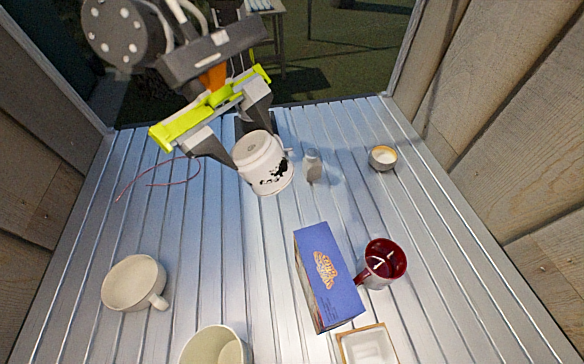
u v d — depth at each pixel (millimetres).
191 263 550
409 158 736
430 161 728
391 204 639
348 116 876
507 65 486
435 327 470
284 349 451
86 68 2229
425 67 719
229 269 541
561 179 427
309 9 2624
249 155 325
